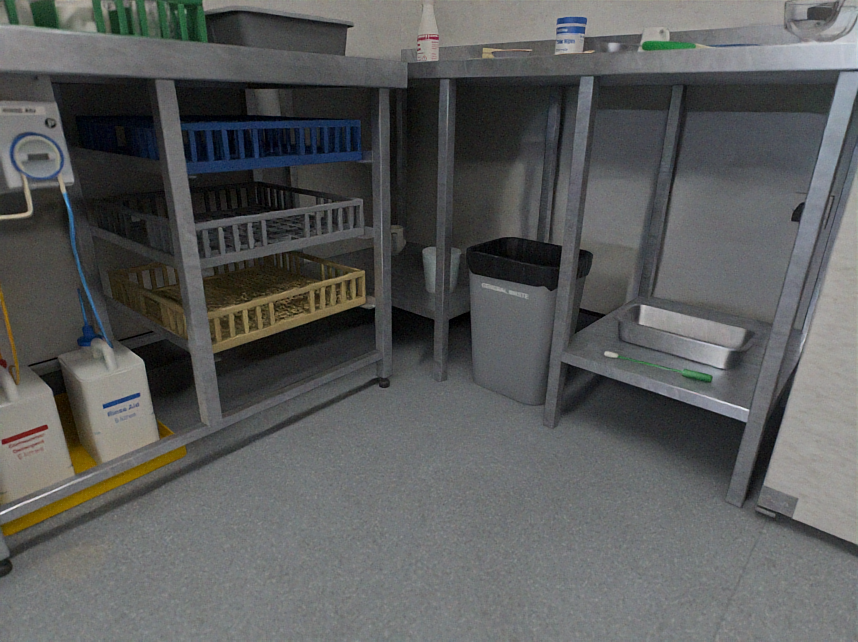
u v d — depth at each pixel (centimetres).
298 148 130.8
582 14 173.5
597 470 130.9
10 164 86.9
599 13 170.0
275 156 126.1
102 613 92.6
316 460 133.0
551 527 113.0
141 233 145.3
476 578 100.6
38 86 91.2
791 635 90.6
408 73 143.6
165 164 103.2
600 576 101.4
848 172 135.7
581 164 121.9
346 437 142.3
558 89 178.5
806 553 107.4
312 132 131.7
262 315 145.2
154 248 127.0
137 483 124.1
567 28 158.0
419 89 223.2
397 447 138.5
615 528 113.0
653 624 92.2
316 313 146.9
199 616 92.4
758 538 110.9
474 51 199.6
